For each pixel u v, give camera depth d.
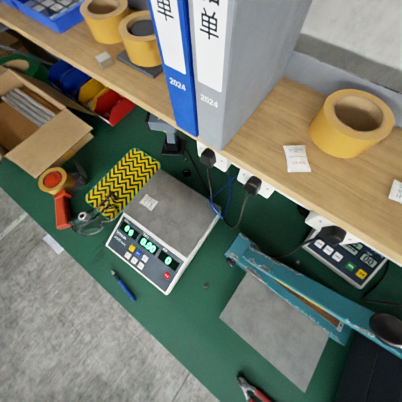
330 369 0.534
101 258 0.655
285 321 0.519
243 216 0.703
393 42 0.346
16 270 1.397
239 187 0.747
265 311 0.528
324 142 0.309
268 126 0.344
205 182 0.758
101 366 1.179
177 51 0.208
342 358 0.542
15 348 1.220
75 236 0.685
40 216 0.715
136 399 1.119
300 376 0.475
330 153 0.316
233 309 0.531
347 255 0.601
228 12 0.147
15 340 1.236
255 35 0.193
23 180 0.773
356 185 0.298
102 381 1.152
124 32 0.363
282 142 0.331
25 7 0.453
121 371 1.169
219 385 0.524
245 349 0.554
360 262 0.591
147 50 0.366
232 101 0.241
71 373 1.169
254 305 0.534
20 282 1.366
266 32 0.211
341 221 0.279
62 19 0.445
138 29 0.373
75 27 0.468
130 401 1.116
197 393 1.125
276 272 0.459
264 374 0.532
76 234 0.687
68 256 1.429
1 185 0.766
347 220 0.277
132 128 0.866
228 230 0.685
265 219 0.698
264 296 0.542
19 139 0.729
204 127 0.293
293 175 0.306
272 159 0.318
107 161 0.801
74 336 1.240
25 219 1.543
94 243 0.674
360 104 0.312
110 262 0.649
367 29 0.353
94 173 0.781
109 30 0.416
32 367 1.183
